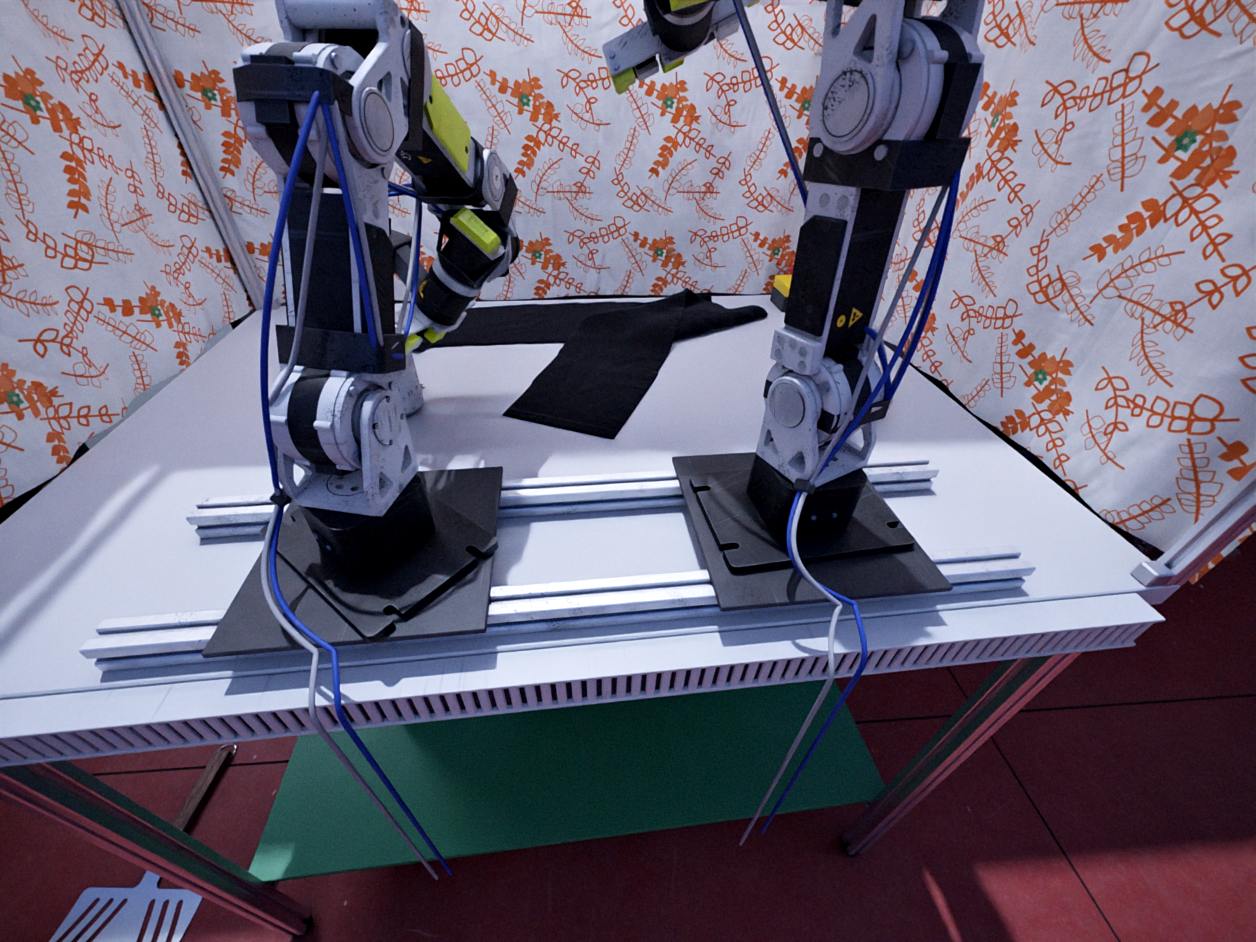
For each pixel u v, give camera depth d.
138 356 0.713
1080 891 1.018
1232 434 0.449
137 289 0.701
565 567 0.482
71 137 0.618
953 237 0.737
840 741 1.019
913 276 0.834
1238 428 0.445
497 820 0.901
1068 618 0.450
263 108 0.292
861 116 0.285
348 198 0.305
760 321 0.971
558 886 1.009
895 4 0.256
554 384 0.753
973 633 0.436
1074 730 1.271
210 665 0.397
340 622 0.388
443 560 0.427
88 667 0.394
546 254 0.995
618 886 1.011
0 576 0.461
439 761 0.976
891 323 0.891
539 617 0.411
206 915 0.965
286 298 0.354
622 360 0.819
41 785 0.496
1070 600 0.466
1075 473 0.586
